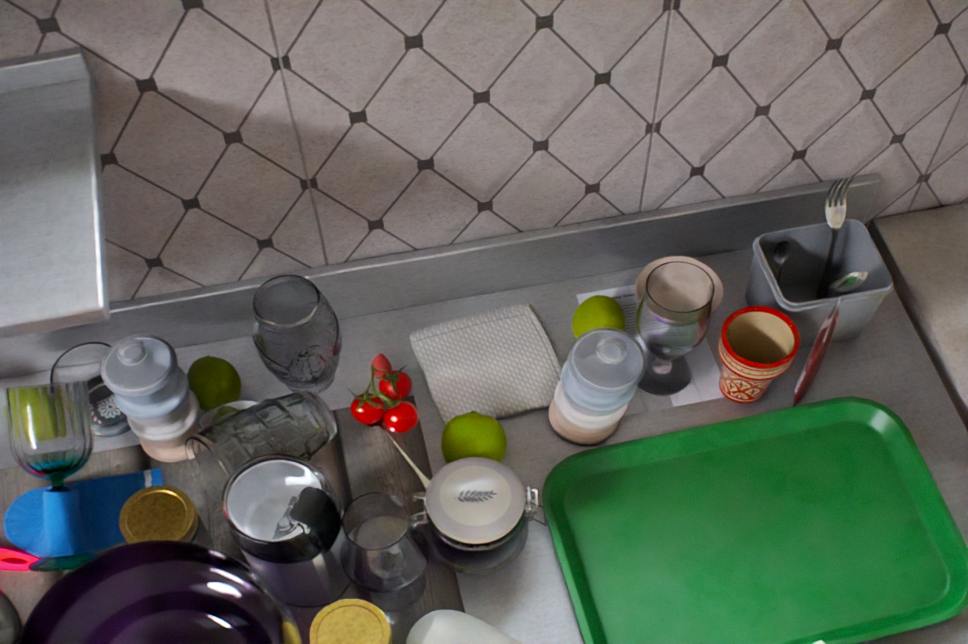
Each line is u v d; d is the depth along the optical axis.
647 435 1.303
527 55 1.104
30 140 0.959
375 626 1.075
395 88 1.106
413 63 1.083
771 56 1.172
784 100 1.237
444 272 1.358
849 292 1.376
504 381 1.337
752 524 1.235
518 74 1.123
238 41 1.016
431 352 1.361
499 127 1.184
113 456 1.300
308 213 1.241
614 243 1.377
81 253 0.891
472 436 1.234
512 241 1.335
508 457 1.291
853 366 1.347
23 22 0.948
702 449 1.285
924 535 1.222
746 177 1.343
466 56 1.089
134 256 1.243
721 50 1.150
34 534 1.242
